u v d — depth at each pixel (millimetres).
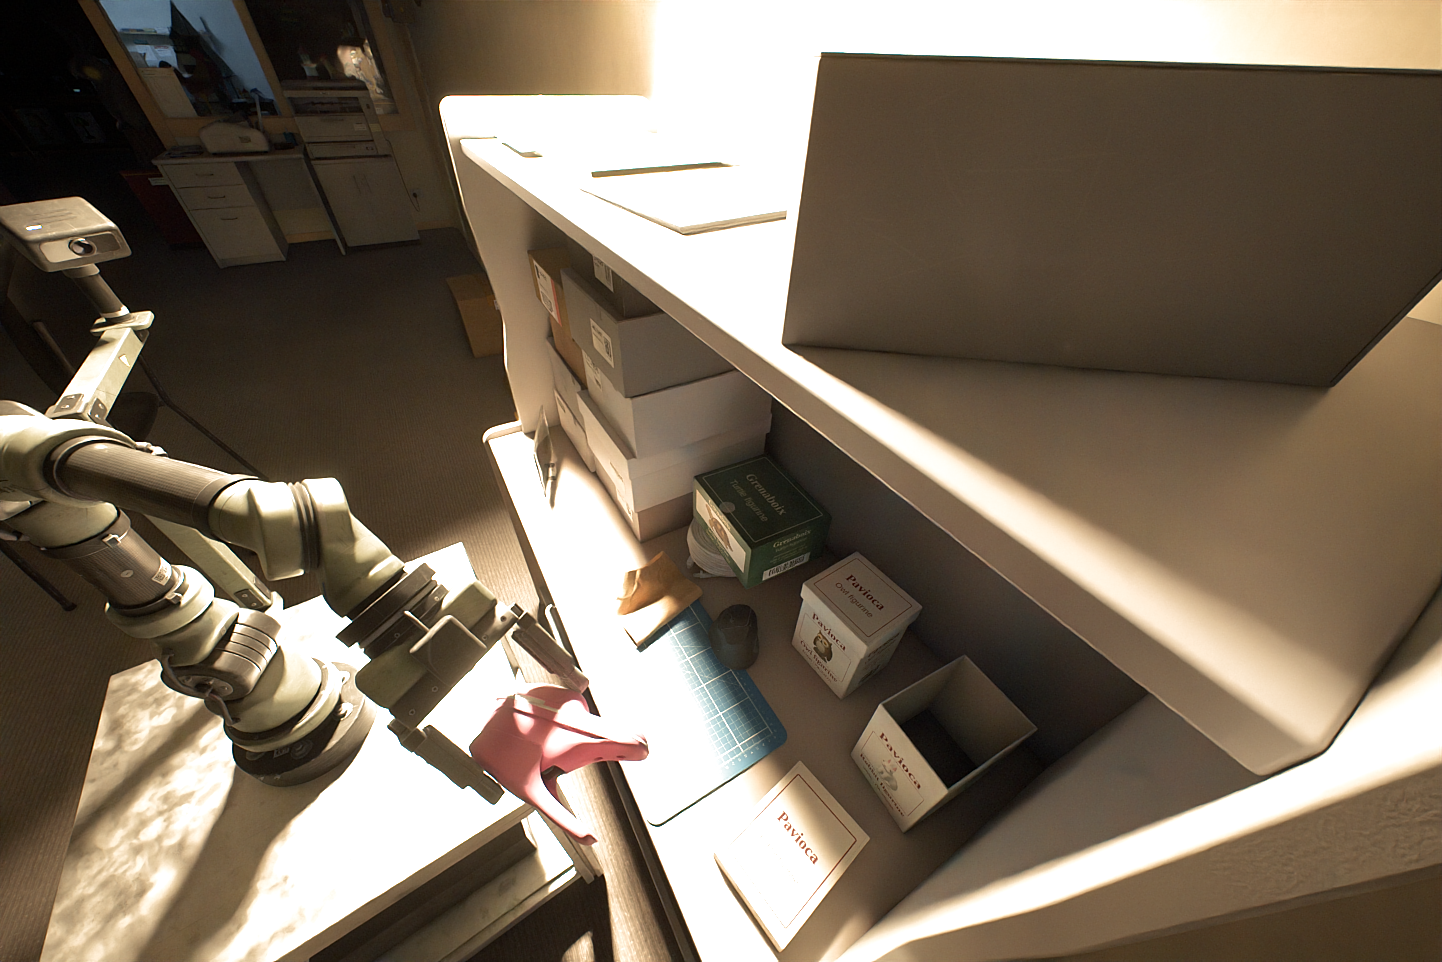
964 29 493
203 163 3628
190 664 544
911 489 190
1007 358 245
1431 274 199
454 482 2101
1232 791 129
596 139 788
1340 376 230
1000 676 683
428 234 4910
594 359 759
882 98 185
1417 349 271
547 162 667
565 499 1038
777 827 577
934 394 221
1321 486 178
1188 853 125
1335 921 464
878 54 178
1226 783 137
